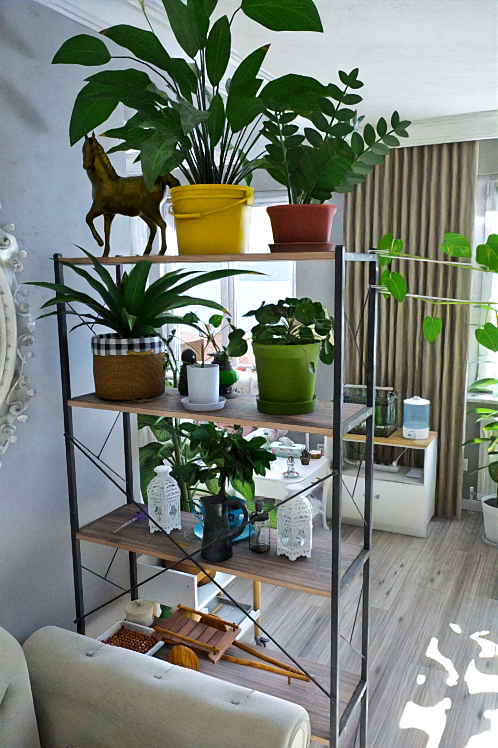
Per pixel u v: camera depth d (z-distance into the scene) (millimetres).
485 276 4401
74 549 2039
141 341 1898
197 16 1554
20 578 1962
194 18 1565
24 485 1951
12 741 1643
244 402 1886
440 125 3968
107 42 2155
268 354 1690
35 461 1985
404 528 4223
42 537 2035
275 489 3843
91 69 2094
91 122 1938
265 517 1855
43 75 1911
